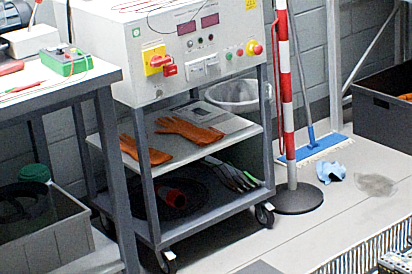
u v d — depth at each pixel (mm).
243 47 2845
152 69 2617
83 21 2723
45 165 3008
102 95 2437
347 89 4177
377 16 4168
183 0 2685
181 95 3494
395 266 1141
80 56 2387
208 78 2784
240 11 2791
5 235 2854
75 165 3257
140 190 3216
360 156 3698
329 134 3922
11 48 2541
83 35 2759
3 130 3011
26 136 3080
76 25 2778
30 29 2590
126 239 2651
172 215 3004
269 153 3077
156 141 3011
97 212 3391
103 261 2712
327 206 3308
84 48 2786
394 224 1358
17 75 2434
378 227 3124
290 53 3845
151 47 2598
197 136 3009
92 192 3183
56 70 2407
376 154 3702
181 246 3125
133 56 2564
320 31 3932
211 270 2956
